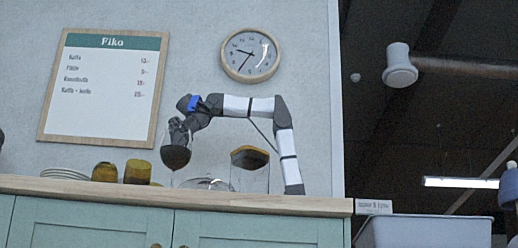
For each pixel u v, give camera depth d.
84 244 1.463
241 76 2.352
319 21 2.563
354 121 6.532
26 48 2.429
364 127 6.645
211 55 2.450
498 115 6.257
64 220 1.482
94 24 2.503
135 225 1.487
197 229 1.491
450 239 1.649
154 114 2.287
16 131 2.238
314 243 1.491
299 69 2.437
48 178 1.493
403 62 4.492
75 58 2.395
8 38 2.451
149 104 2.306
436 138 6.808
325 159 2.246
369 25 5.006
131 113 2.283
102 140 2.222
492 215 8.900
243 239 1.486
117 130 2.245
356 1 4.738
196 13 2.553
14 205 1.501
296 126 2.308
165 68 2.409
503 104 6.043
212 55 2.450
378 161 6.774
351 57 5.444
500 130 6.563
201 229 1.492
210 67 2.421
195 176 2.188
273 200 1.496
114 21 2.515
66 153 2.205
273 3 2.599
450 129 6.595
